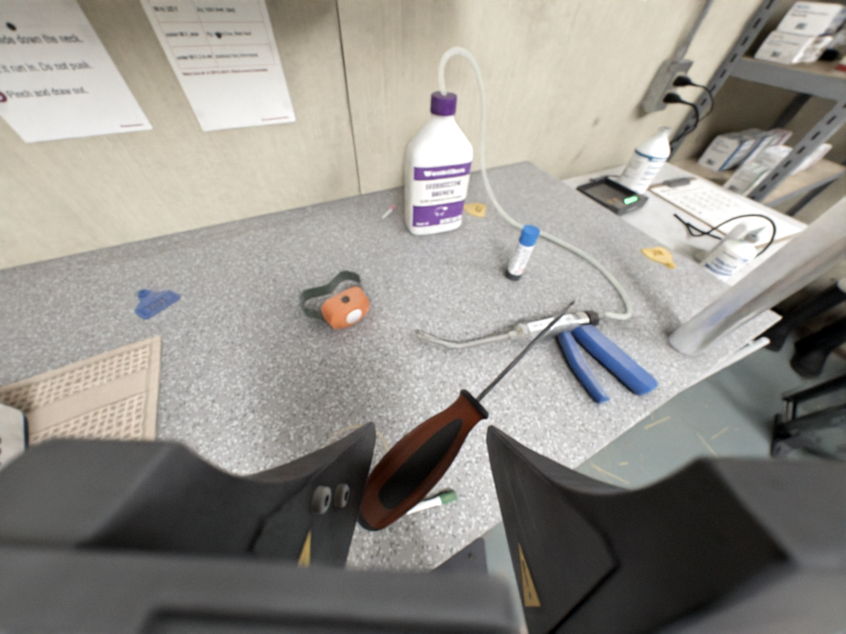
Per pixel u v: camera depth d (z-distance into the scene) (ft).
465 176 1.578
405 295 1.458
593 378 1.132
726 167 3.741
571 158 2.872
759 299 1.019
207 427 1.008
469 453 0.994
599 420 1.090
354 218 1.876
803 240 0.891
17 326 1.233
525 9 1.732
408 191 1.608
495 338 1.243
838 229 0.819
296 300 1.402
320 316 1.300
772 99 3.925
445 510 0.885
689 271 1.689
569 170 2.989
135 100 1.260
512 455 0.325
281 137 1.619
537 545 0.259
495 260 1.669
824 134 2.503
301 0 1.287
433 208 1.655
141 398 1.051
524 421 1.074
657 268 1.693
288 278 1.496
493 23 1.706
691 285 1.610
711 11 2.386
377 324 1.332
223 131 1.483
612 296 1.523
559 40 1.965
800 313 4.874
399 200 2.047
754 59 2.747
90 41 1.100
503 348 1.279
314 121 1.638
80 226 1.483
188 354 1.187
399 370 1.186
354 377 1.156
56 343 1.190
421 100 1.826
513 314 1.410
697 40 2.541
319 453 0.297
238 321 1.306
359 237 1.748
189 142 1.451
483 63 1.841
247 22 1.254
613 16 2.021
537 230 1.350
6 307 1.294
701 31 2.489
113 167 1.385
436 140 1.399
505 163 2.519
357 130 1.777
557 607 0.222
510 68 1.945
